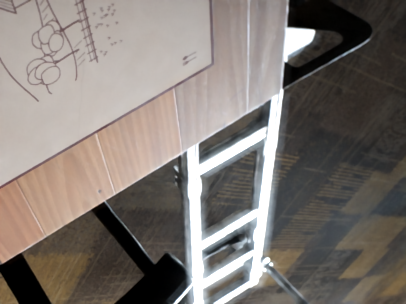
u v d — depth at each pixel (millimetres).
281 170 2303
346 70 2037
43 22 436
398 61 2173
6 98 467
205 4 505
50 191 576
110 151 580
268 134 1559
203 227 2306
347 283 3820
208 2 505
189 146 641
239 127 1950
